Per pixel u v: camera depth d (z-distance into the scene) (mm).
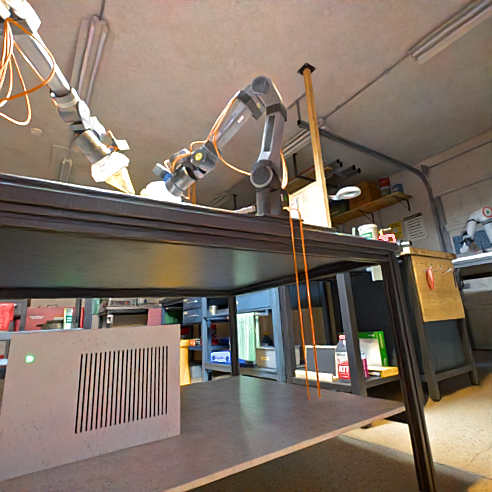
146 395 786
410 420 901
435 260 2176
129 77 2891
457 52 2866
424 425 892
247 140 4000
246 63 2826
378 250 987
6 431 629
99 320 5208
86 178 4676
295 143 3976
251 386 1379
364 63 2917
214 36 2543
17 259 815
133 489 539
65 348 718
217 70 2881
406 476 986
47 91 2987
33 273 998
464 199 4272
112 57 2670
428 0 2371
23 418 648
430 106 3588
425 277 2037
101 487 554
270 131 871
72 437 684
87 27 2330
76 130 902
